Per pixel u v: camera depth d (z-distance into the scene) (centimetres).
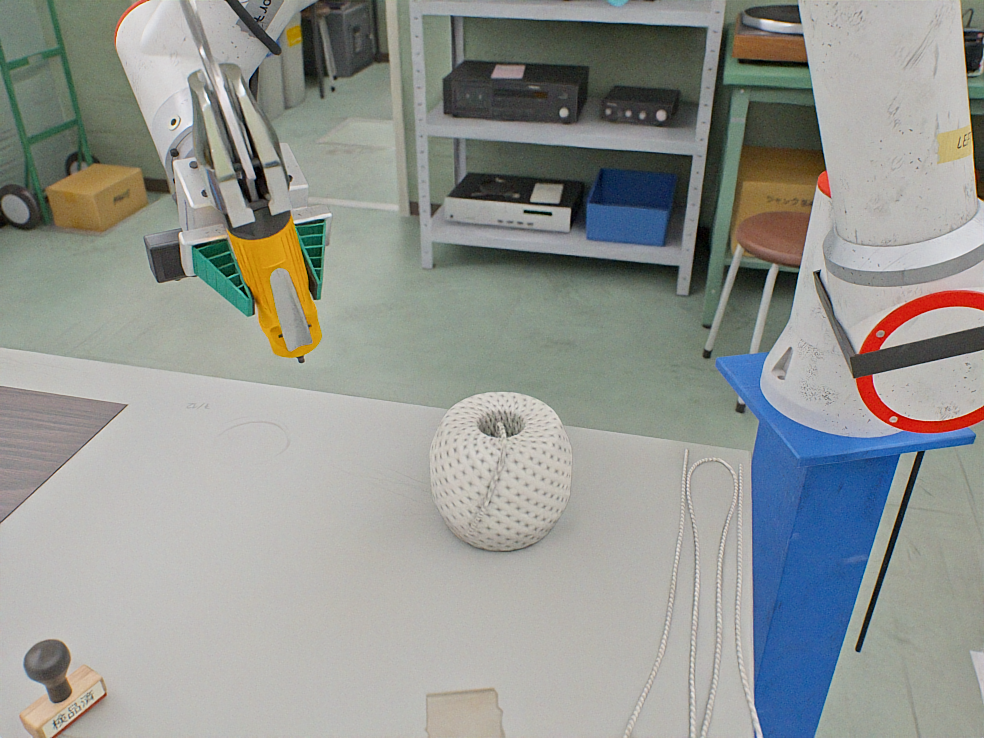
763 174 263.6
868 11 51.6
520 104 271.6
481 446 57.2
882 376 62.2
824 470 84.2
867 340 60.9
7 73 301.1
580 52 295.5
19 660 52.9
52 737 48.1
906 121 54.3
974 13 262.8
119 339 258.3
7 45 323.6
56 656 46.6
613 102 270.5
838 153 58.2
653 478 67.8
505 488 56.6
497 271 298.4
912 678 154.8
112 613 56.1
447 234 291.5
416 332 262.0
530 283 290.5
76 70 344.1
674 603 56.8
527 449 56.9
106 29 332.1
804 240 210.2
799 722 106.0
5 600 57.0
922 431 64.2
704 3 251.0
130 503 65.3
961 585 173.9
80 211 323.9
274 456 70.2
